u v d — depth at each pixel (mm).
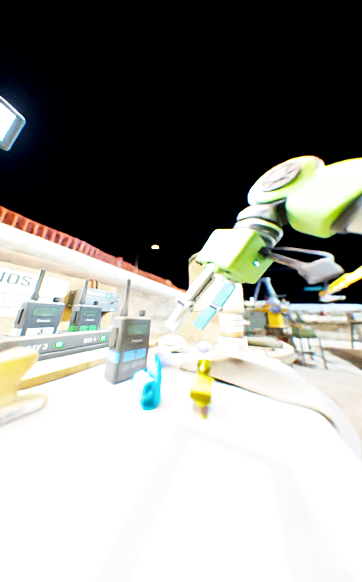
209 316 244
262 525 54
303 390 164
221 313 648
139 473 82
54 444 99
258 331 3014
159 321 2062
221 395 166
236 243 155
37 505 68
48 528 60
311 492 75
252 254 164
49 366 207
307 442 106
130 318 212
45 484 76
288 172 146
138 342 215
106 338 335
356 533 61
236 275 181
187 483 67
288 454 96
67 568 51
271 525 54
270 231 162
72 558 53
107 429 113
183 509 58
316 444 104
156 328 1908
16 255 801
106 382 190
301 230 171
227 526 54
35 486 75
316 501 72
